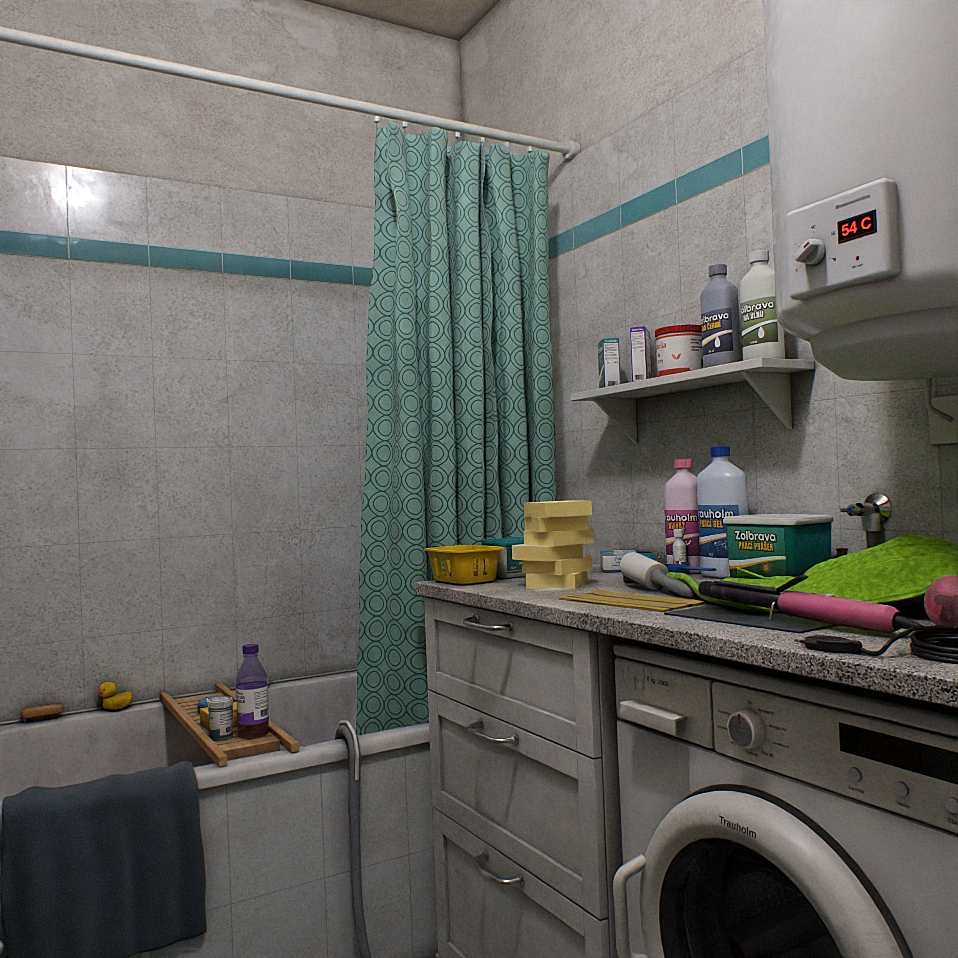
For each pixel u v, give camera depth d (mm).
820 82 1102
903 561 1191
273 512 2480
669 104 1983
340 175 2624
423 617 1973
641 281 2085
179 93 2388
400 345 1958
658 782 1277
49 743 2105
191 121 2402
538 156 2160
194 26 2414
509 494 2133
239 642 2421
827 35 1090
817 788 1031
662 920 1224
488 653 1657
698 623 1211
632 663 1318
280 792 1772
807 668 983
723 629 1156
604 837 1368
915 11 1013
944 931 896
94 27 2282
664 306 2017
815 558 1537
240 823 1729
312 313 2557
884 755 945
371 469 2012
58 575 2194
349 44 2651
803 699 1043
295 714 2430
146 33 2348
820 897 974
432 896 1940
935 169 1004
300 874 1788
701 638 1129
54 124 2226
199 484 2377
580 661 1384
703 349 1776
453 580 1798
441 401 2021
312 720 2453
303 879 1791
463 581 1783
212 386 2403
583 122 2279
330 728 2478
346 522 2593
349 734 1829
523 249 2220
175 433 2349
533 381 2173
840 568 1267
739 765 1137
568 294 2346
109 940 1569
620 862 1380
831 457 1630
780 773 1076
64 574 2201
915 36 1014
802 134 1135
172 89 2379
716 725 1166
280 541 2488
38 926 1499
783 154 1183
